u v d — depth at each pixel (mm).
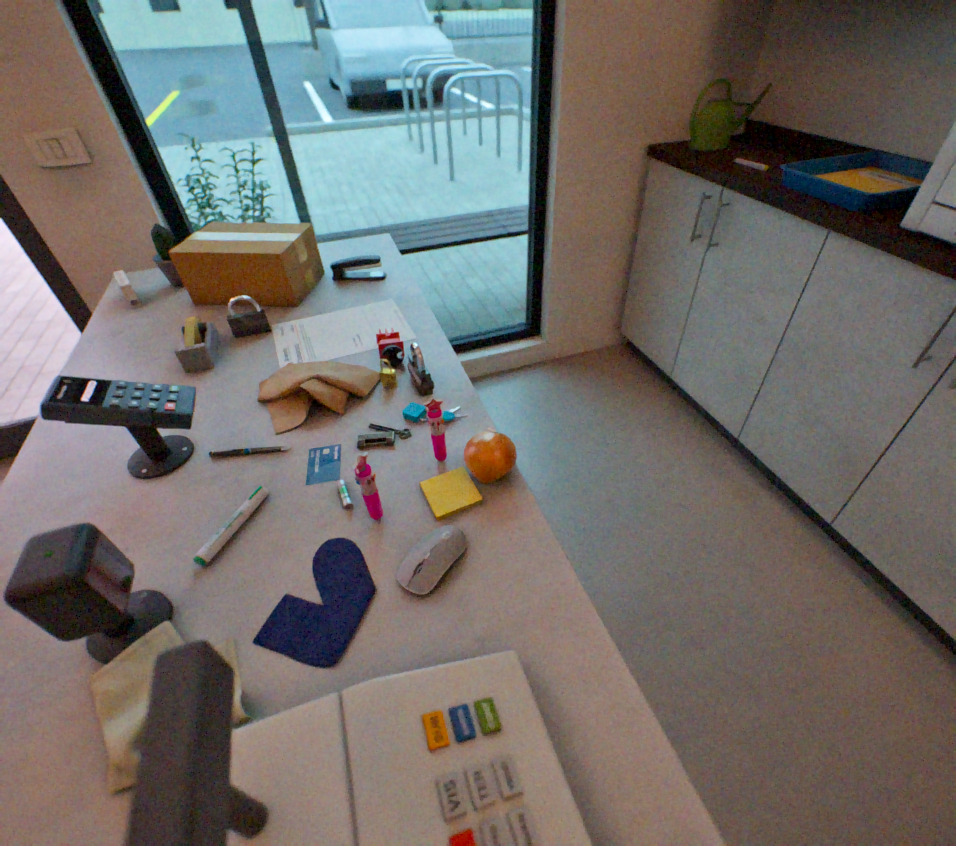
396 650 570
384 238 1543
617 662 554
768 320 1470
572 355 2322
